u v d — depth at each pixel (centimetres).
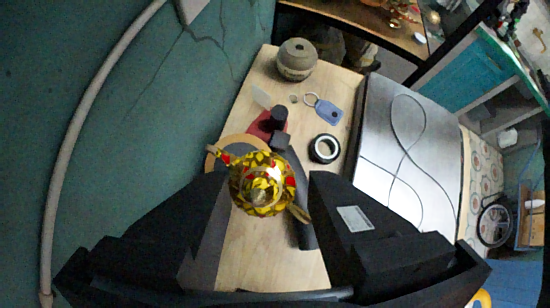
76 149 7.7
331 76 42.8
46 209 5.4
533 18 55.2
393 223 7.7
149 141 16.0
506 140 141.9
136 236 6.2
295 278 32.7
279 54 35.6
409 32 43.7
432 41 96.3
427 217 32.7
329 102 40.8
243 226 33.6
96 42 6.7
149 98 14.1
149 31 10.6
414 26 45.1
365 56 75.6
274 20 44.2
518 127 133.6
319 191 10.2
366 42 70.3
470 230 130.5
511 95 111.8
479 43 77.0
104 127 9.9
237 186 11.1
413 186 33.6
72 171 7.7
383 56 126.7
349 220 8.0
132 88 11.5
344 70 43.7
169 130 19.2
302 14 40.7
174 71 16.2
